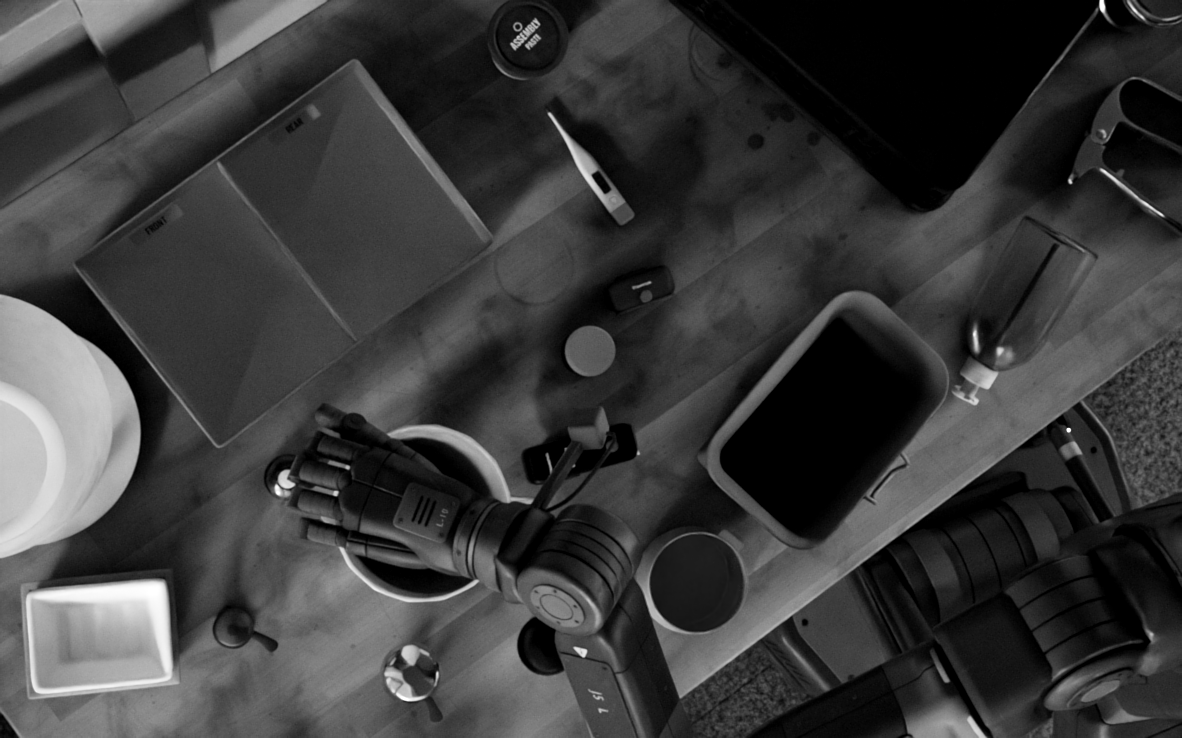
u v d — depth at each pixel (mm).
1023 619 1341
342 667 1537
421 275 1559
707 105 1616
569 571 1184
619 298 1554
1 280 1497
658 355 1599
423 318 1562
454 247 1565
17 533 1168
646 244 1601
